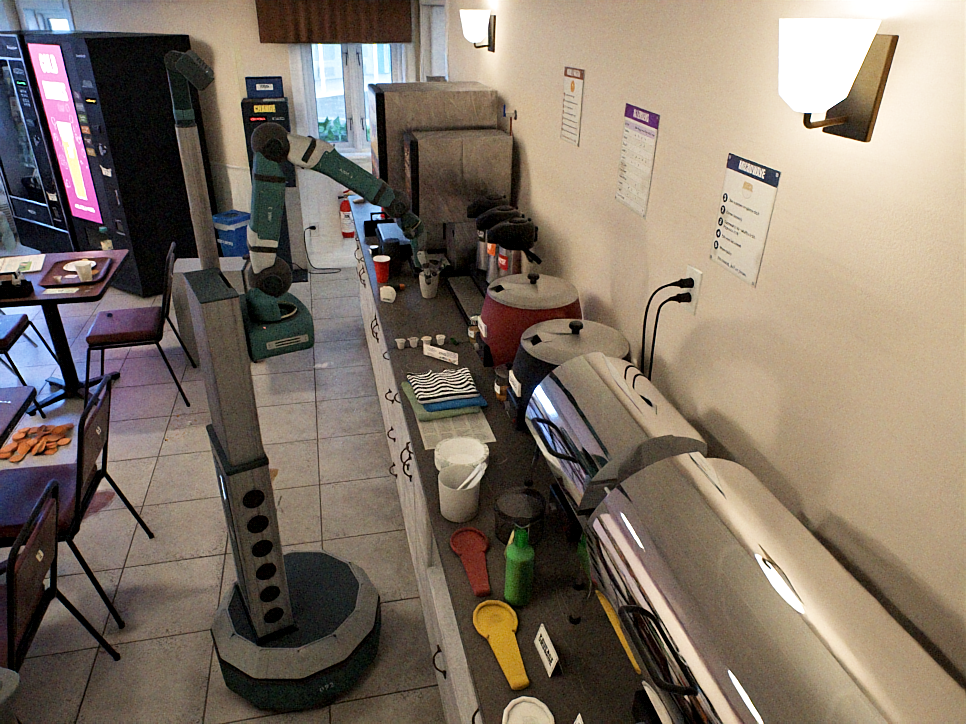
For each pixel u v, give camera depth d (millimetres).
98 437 2457
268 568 2055
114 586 2703
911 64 1045
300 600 2311
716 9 1520
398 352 2507
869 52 1105
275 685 2127
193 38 5284
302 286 5612
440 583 2123
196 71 1597
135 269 5177
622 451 1349
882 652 874
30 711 2221
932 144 1022
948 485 1048
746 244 1485
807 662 864
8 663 1799
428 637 2495
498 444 1984
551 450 1463
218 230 5605
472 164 2981
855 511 1244
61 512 2391
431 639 2257
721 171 1557
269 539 2013
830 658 860
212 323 1680
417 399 2155
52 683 2313
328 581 2388
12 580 1685
